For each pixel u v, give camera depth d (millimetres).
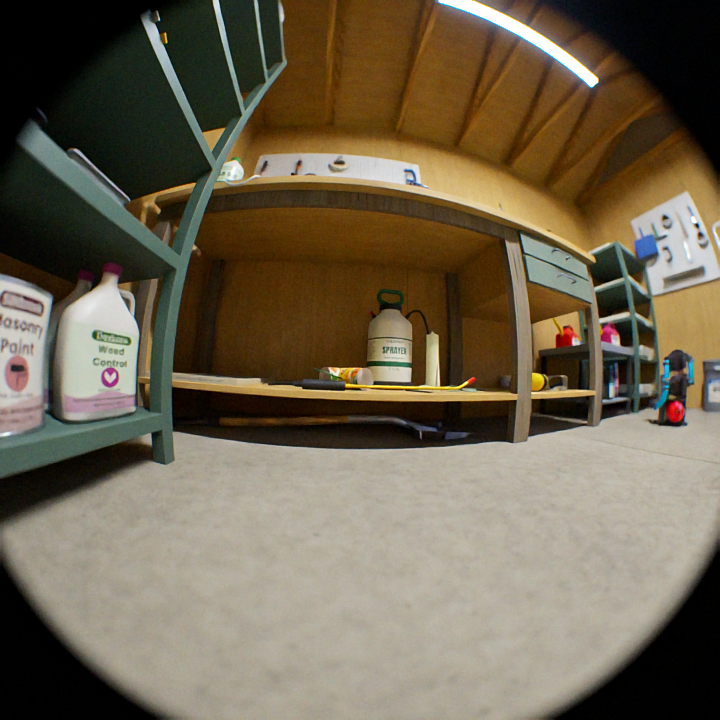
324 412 1244
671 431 385
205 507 290
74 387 197
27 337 103
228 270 1234
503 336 1379
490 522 284
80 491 178
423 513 338
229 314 1222
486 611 122
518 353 730
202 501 305
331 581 187
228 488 372
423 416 1295
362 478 491
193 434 665
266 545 236
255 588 158
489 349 1362
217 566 175
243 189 651
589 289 786
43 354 143
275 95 1121
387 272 1324
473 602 139
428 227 889
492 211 717
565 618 73
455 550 232
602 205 1322
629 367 912
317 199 692
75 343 199
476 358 1348
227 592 142
